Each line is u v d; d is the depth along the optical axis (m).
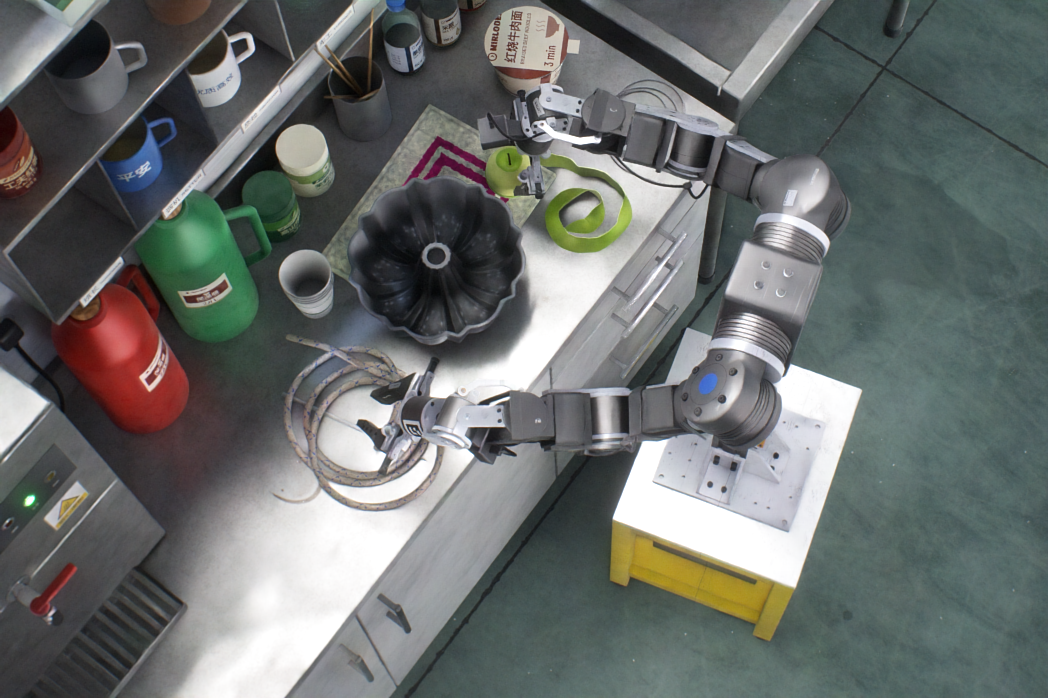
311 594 2.517
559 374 2.877
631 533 2.993
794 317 2.283
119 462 2.600
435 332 2.674
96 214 2.275
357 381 2.642
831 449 2.996
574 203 2.777
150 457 2.603
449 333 2.578
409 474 2.591
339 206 2.776
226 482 2.587
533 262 2.735
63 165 2.055
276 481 2.587
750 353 2.277
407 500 2.566
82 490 2.209
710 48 3.126
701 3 3.165
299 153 2.698
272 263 2.735
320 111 2.833
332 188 2.790
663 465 2.974
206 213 2.428
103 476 2.240
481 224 2.730
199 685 2.463
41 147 2.065
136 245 2.431
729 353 2.286
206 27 2.134
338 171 2.802
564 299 2.708
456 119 2.837
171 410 2.591
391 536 2.552
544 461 3.174
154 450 2.608
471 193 2.691
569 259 2.737
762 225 2.379
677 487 2.958
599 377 3.167
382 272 2.714
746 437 2.279
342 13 2.403
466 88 2.866
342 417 2.629
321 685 2.694
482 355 2.670
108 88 2.051
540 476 3.220
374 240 2.715
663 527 2.939
